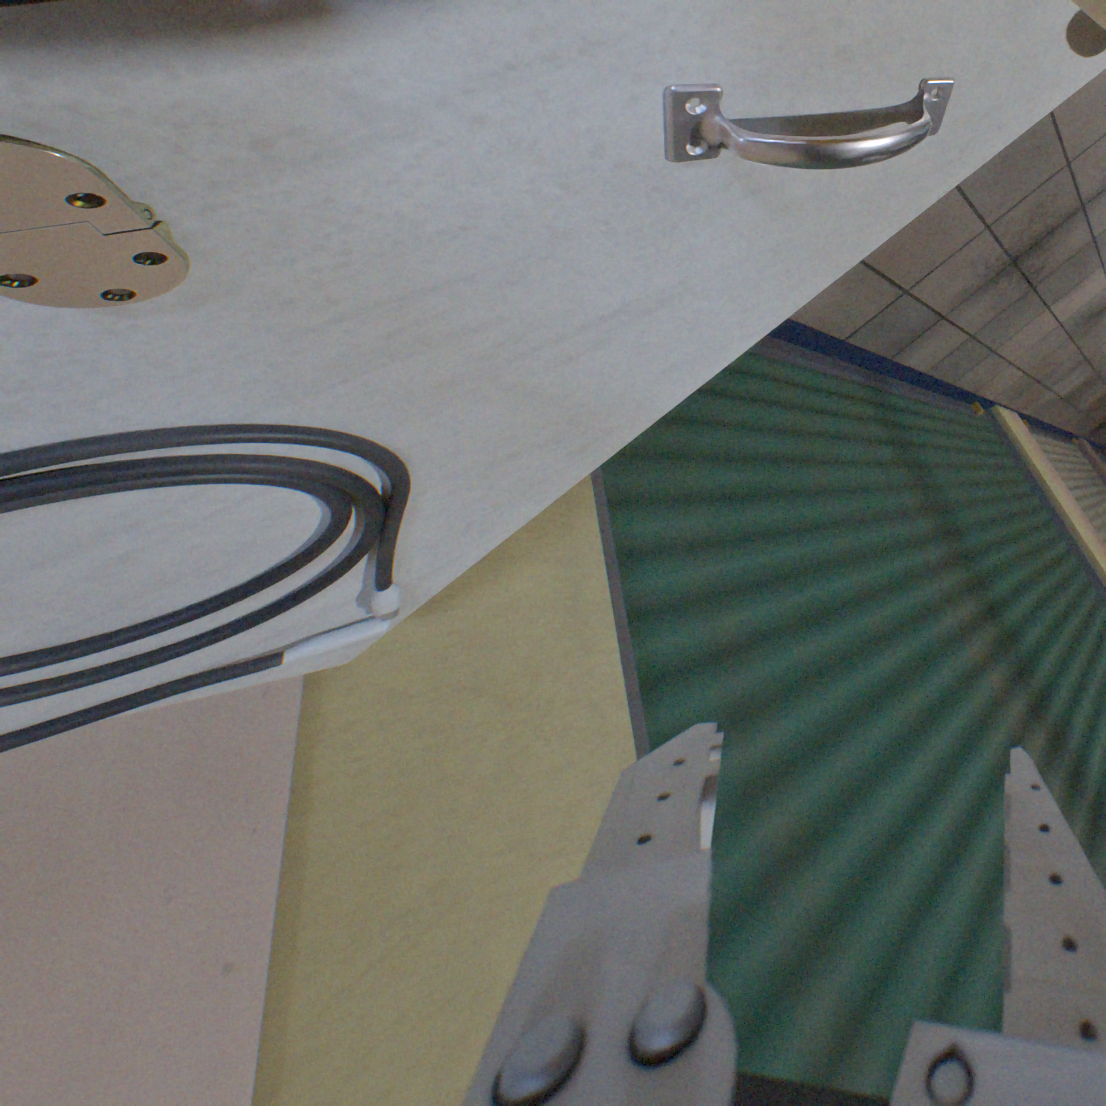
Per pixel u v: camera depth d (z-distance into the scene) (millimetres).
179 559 273
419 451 310
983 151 414
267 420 250
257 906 363
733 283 360
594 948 56
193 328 209
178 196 181
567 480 406
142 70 159
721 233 325
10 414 196
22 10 141
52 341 189
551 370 324
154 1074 305
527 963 54
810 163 274
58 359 193
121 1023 307
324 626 367
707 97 258
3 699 264
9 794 322
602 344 332
